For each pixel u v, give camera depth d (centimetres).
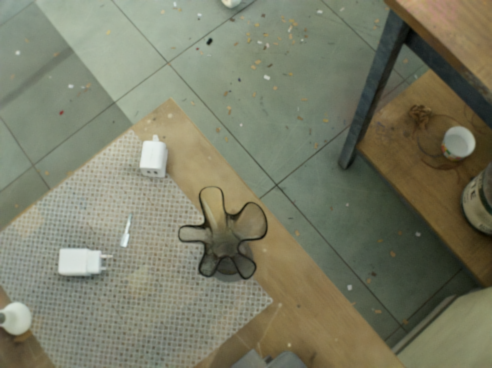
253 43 185.7
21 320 79.4
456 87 99.0
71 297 82.8
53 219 86.6
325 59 183.0
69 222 86.4
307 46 184.7
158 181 87.9
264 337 80.3
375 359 78.7
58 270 84.1
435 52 97.4
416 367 114.6
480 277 138.6
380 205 167.6
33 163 175.5
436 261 161.9
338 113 177.0
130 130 90.7
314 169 171.7
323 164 172.1
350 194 169.0
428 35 88.9
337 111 177.3
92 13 191.9
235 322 81.1
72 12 192.5
